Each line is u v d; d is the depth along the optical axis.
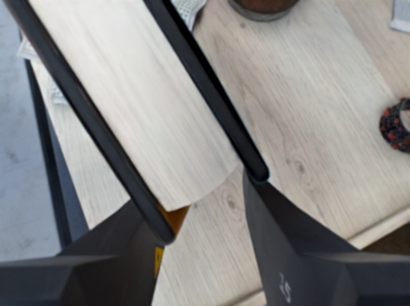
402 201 0.362
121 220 0.085
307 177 0.365
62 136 0.366
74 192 0.879
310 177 0.365
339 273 0.053
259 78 0.395
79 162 0.359
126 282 0.076
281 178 0.363
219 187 0.358
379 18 0.425
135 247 0.081
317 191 0.361
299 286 0.071
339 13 0.424
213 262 0.337
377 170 0.370
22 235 0.407
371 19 0.424
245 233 0.346
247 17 0.411
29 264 0.053
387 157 0.375
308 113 0.385
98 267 0.060
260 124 0.379
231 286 0.331
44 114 0.489
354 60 0.407
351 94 0.394
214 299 0.328
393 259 0.054
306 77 0.398
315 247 0.074
